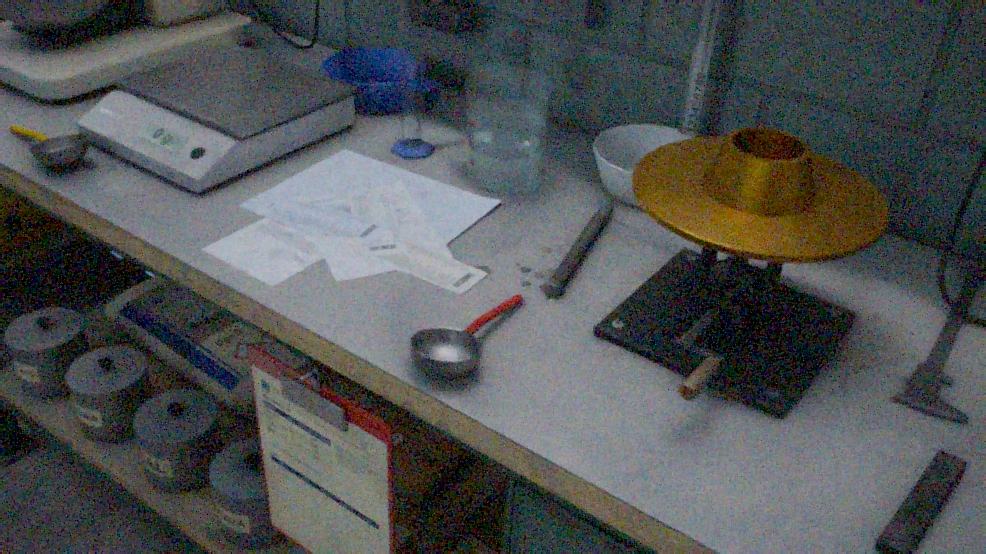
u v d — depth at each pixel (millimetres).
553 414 902
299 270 1094
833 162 997
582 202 1264
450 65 1591
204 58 1454
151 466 1607
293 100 1333
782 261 835
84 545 1806
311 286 1068
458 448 1679
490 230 1191
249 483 1491
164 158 1248
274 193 1247
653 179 946
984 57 1090
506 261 1131
